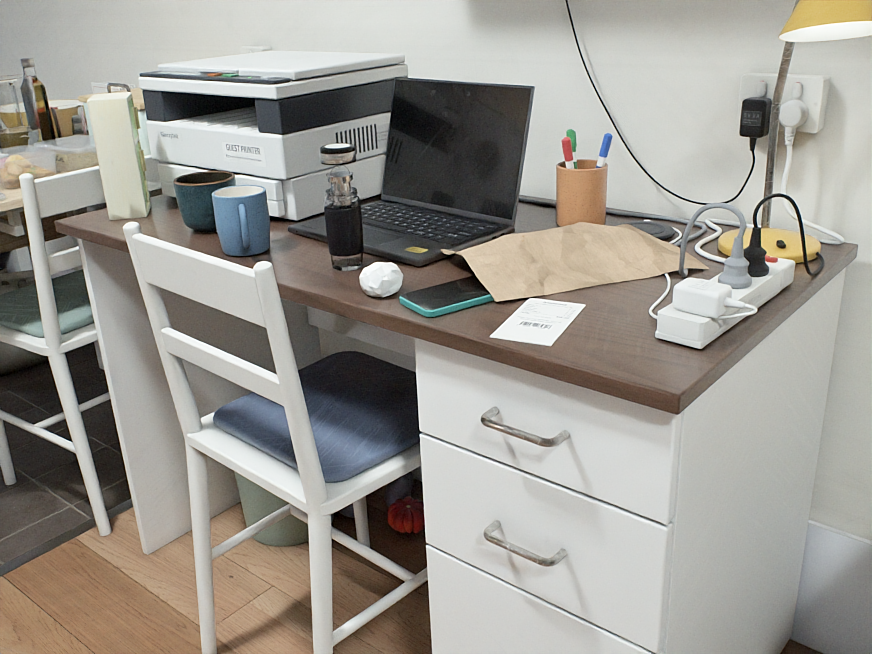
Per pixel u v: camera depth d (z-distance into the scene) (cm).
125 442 172.3
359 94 150.0
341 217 116.8
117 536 189.4
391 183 150.6
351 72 148.2
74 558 182.8
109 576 176.7
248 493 179.7
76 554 184.1
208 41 204.0
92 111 144.7
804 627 149.3
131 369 169.7
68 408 179.6
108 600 169.8
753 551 117.7
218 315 183.3
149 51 220.6
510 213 133.1
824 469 138.5
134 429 173.2
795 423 120.2
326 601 124.0
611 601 98.4
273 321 105.6
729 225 133.0
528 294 107.3
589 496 96.2
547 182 155.0
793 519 131.6
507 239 115.1
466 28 155.6
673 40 131.8
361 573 174.1
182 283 118.2
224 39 200.0
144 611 166.3
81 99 201.1
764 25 122.6
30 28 255.6
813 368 121.3
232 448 133.5
